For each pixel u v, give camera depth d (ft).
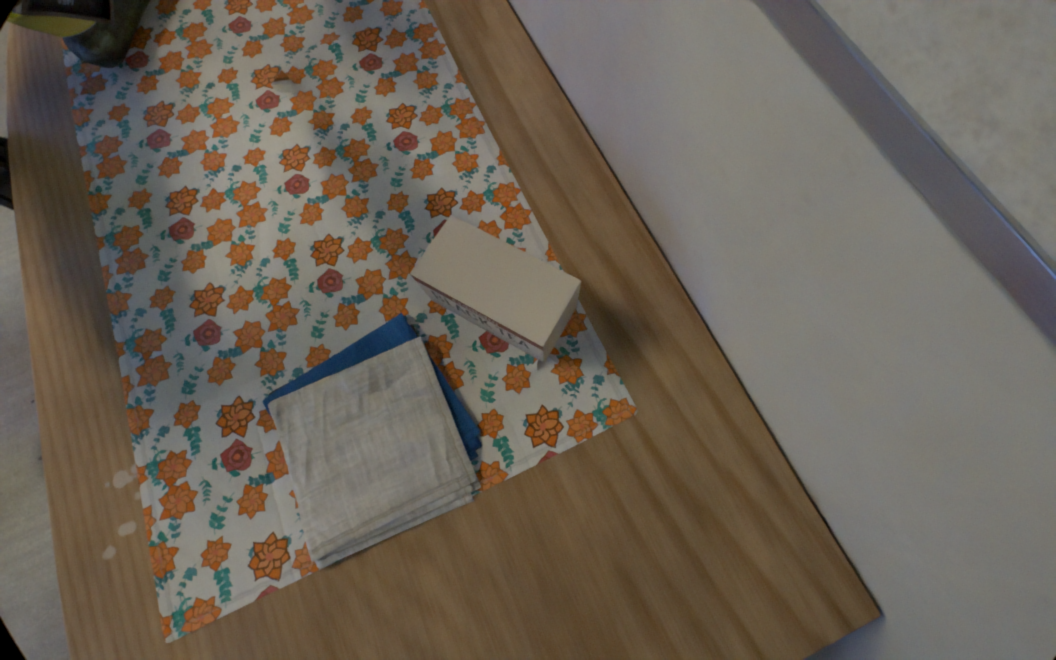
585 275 1.376
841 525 1.109
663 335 1.313
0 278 4.588
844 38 0.523
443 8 1.728
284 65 1.655
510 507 1.186
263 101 1.615
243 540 1.179
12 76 1.691
